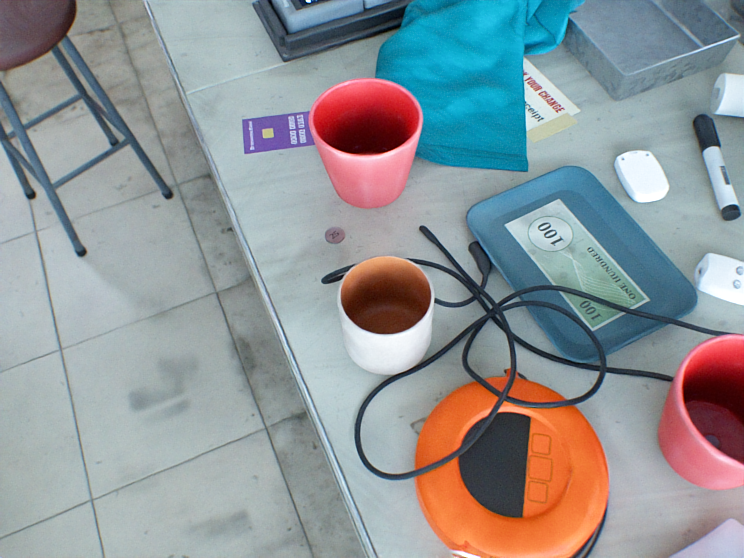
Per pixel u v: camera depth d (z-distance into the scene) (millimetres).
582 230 689
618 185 725
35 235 1904
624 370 605
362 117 715
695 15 832
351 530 1456
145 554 1441
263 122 787
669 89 801
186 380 1654
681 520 540
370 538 540
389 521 545
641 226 695
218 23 888
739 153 745
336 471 578
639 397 596
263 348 1695
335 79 825
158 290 1795
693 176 729
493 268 673
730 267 649
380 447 578
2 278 1829
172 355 1691
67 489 1519
